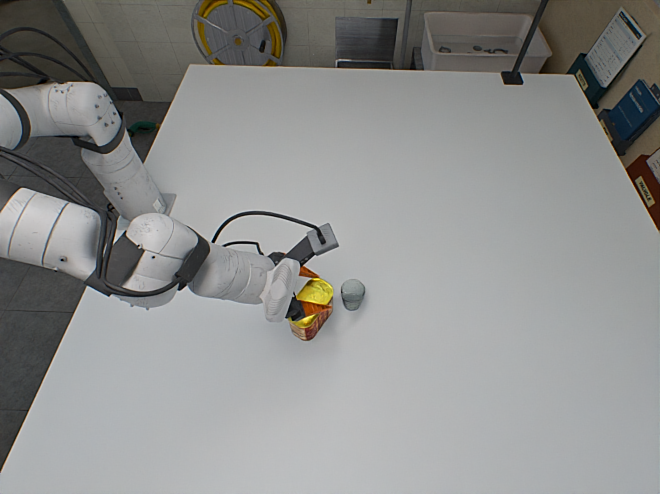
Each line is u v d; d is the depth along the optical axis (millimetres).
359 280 812
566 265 836
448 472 614
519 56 1161
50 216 353
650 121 1230
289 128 1090
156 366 707
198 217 905
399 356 720
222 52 2005
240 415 660
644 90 1241
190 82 1214
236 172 990
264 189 957
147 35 2122
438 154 1033
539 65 1759
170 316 763
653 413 665
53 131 648
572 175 991
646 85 1252
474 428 650
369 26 2038
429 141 1062
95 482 603
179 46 2169
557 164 1013
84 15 2043
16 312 1646
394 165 1008
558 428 651
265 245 861
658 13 1241
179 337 738
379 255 848
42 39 2914
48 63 2730
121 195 791
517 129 1093
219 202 932
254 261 520
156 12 2017
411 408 668
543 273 824
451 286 805
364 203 933
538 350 728
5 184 348
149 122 2308
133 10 2012
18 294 1694
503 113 1134
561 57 1773
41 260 358
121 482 603
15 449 629
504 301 786
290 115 1123
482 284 808
